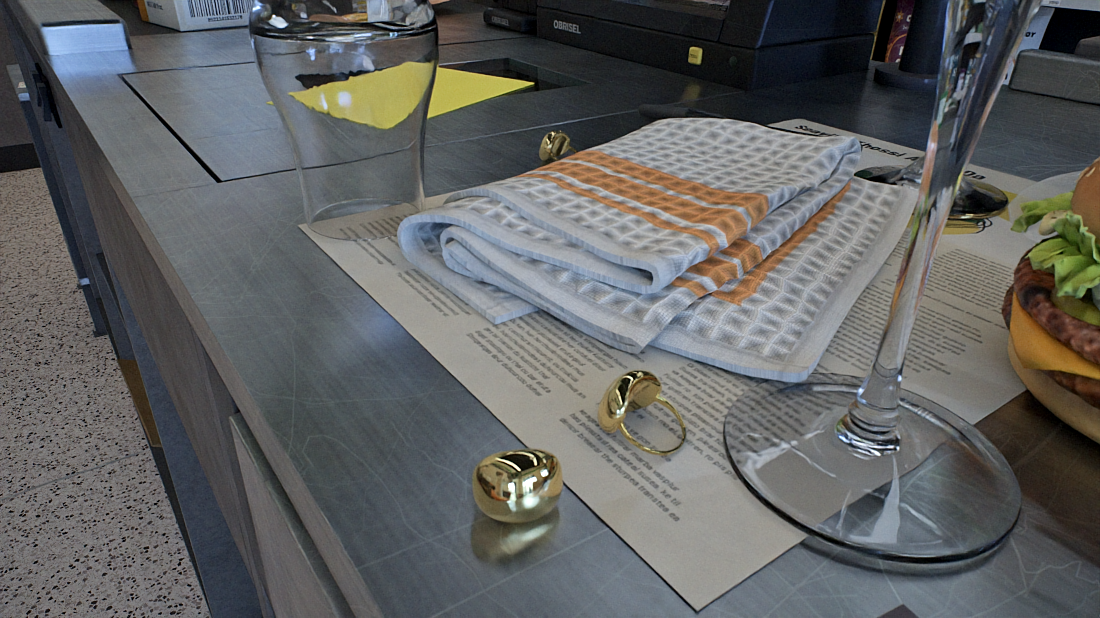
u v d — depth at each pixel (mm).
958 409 209
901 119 494
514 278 251
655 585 154
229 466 307
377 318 249
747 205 276
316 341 235
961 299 268
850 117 496
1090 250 185
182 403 424
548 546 163
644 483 180
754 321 237
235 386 230
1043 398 205
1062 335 192
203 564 919
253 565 336
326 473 182
